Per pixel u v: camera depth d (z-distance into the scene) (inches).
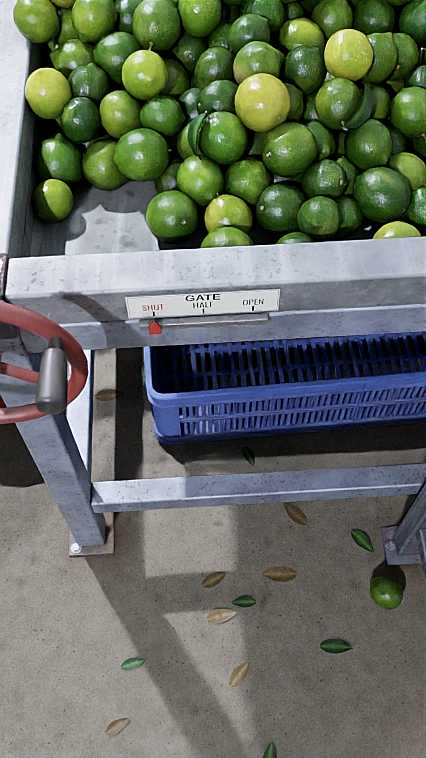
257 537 52.30
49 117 33.67
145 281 27.65
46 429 36.51
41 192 32.50
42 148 33.45
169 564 51.37
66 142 33.60
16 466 55.43
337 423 55.32
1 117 32.58
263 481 46.47
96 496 46.09
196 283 27.57
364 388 51.13
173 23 33.26
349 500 53.66
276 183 31.90
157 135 32.15
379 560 51.32
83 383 27.78
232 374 58.67
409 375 50.40
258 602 49.92
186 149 32.76
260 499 46.67
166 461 55.48
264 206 31.39
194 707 46.56
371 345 59.94
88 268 28.01
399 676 47.36
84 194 34.92
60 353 24.57
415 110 32.84
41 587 50.65
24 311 24.22
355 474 46.64
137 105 33.22
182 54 34.54
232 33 32.72
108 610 49.78
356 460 55.31
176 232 31.40
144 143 31.72
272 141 30.83
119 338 30.10
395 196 30.95
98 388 58.89
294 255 28.21
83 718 46.32
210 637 48.77
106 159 33.25
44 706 46.71
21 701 46.88
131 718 46.28
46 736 45.81
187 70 35.19
